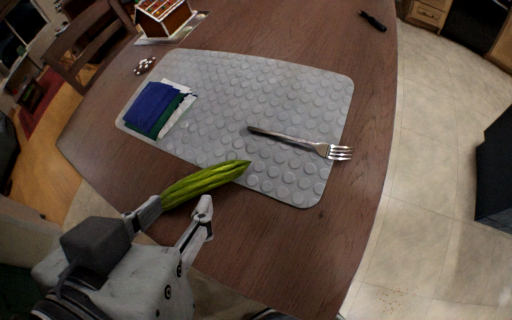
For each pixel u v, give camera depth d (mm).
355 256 264
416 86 1208
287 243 292
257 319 684
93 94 566
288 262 279
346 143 342
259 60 461
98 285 73
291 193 321
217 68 475
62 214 1276
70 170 1461
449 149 976
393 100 360
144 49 606
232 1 642
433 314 615
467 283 618
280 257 284
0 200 801
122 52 643
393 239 863
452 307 589
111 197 379
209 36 552
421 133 1062
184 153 387
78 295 62
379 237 885
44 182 1494
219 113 413
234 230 313
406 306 689
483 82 1104
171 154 395
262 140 370
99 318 59
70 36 583
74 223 1218
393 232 878
